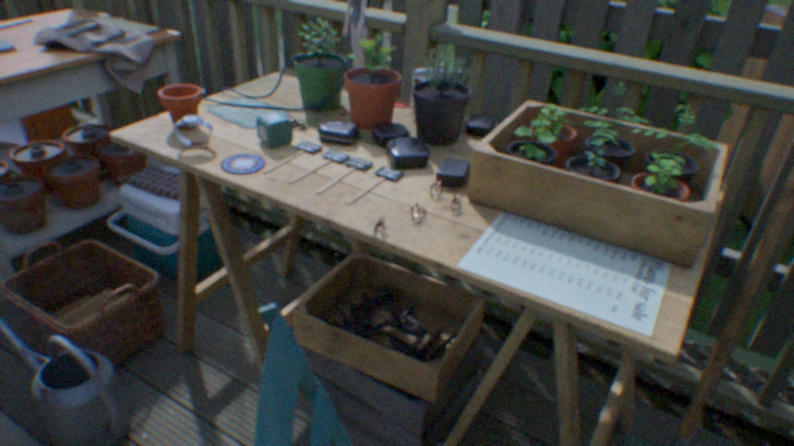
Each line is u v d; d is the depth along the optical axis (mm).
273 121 1222
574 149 1244
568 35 2179
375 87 1281
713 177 985
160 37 1927
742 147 1237
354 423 1522
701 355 1789
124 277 1816
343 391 1488
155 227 1886
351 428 1509
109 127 2265
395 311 1564
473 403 1109
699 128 1549
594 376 1738
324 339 1415
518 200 1036
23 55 1707
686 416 1352
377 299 1589
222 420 1512
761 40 1407
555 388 1653
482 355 1750
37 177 2053
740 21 1394
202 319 1835
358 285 1676
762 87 1175
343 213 1037
